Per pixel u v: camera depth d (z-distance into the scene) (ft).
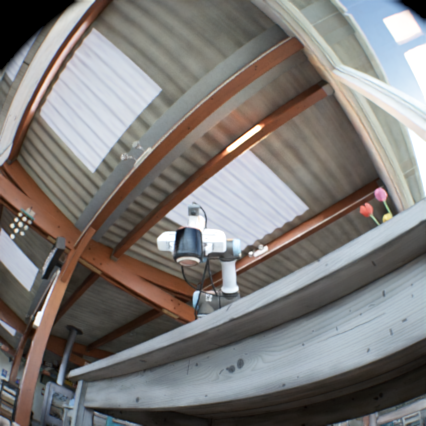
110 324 14.784
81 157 6.622
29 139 6.209
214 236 2.686
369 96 2.770
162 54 4.773
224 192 7.839
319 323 1.078
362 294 1.005
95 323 14.673
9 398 7.855
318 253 11.106
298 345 1.087
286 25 3.375
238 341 1.340
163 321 15.019
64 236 7.416
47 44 0.574
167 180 7.177
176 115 5.548
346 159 7.204
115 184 6.849
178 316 10.013
